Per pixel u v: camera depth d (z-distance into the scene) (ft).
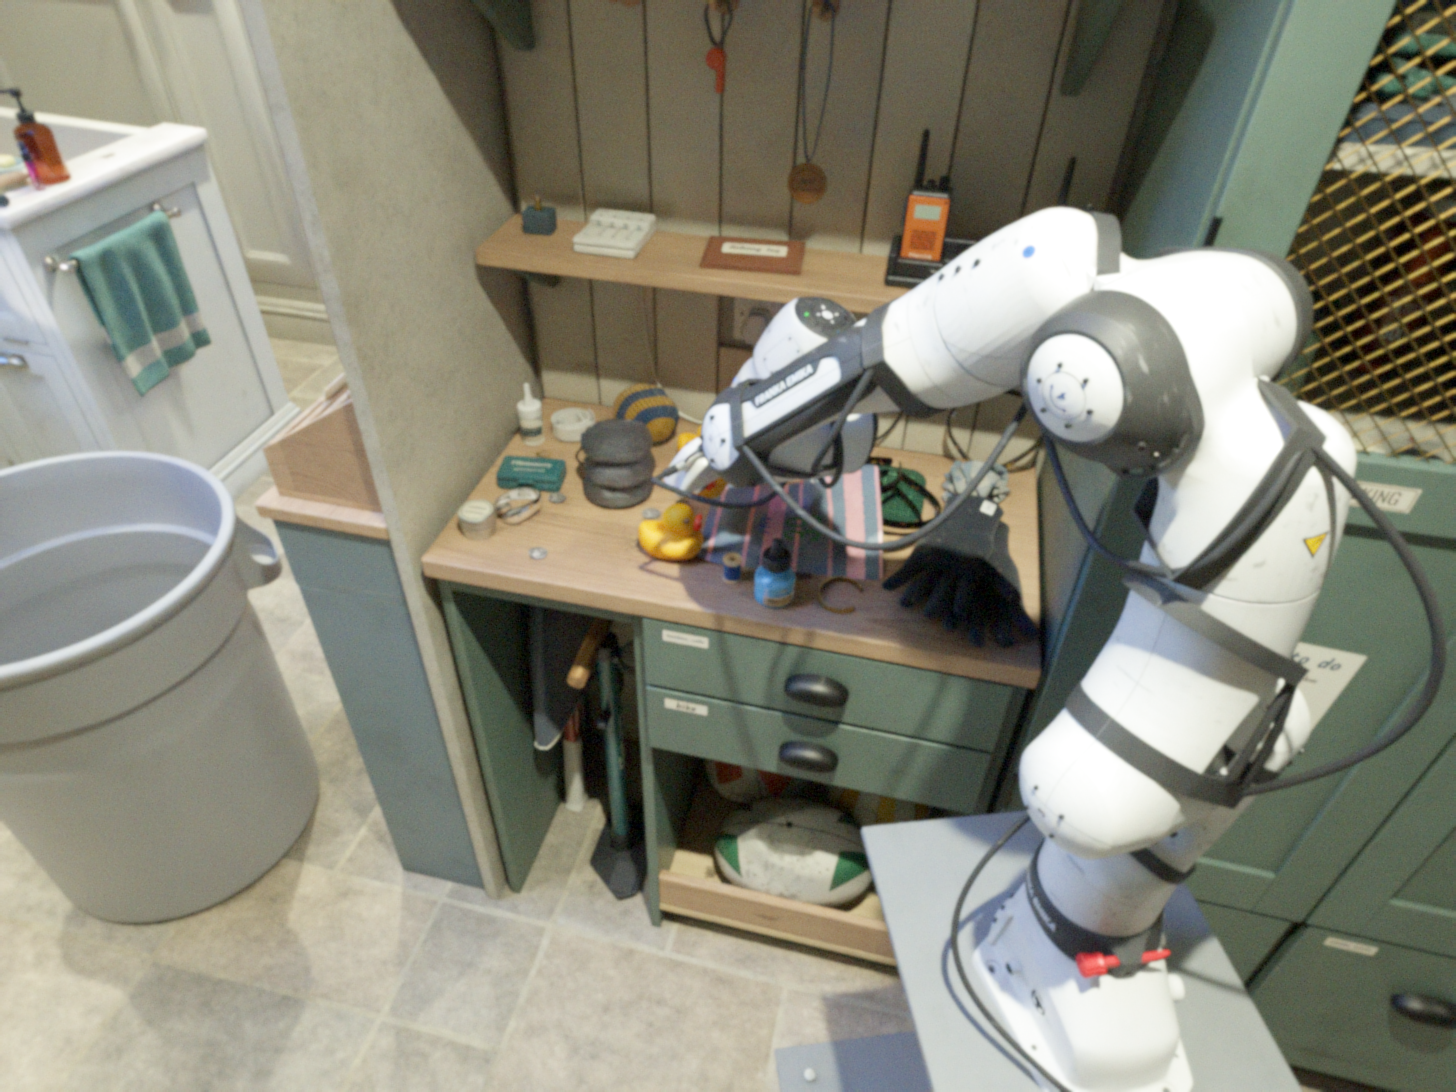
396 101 3.394
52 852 5.156
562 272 4.002
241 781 5.443
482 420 4.491
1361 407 3.479
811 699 3.859
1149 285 1.886
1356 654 3.228
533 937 5.656
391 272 3.536
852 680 3.865
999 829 3.537
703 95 3.890
